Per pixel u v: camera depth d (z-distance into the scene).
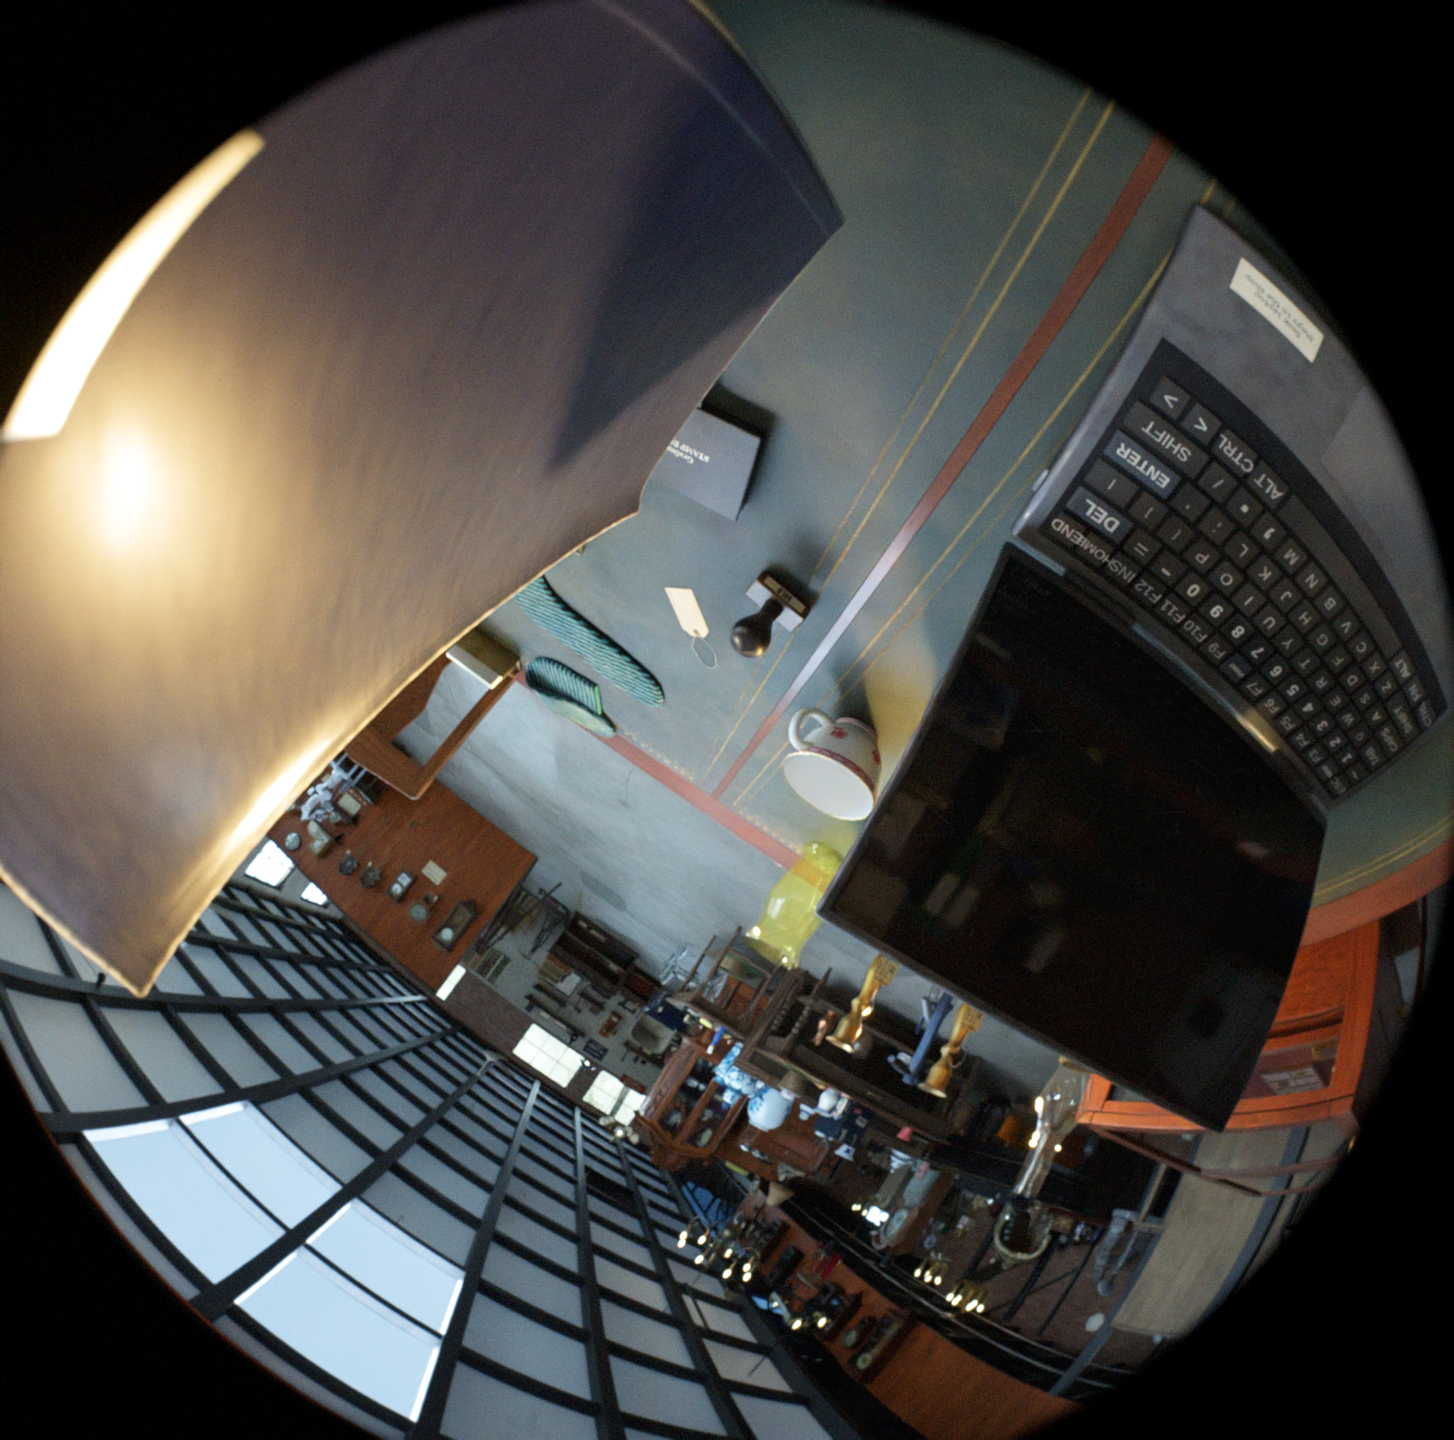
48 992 1.435
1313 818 0.227
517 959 11.624
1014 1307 3.630
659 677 0.632
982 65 0.086
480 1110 6.592
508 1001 11.219
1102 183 0.113
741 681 0.554
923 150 0.147
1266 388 0.126
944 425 0.264
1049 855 0.233
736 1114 5.713
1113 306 0.161
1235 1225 1.208
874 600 0.389
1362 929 0.363
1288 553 0.168
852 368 0.266
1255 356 0.119
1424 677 0.120
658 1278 4.125
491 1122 6.405
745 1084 4.017
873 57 0.109
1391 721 0.157
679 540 0.450
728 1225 7.203
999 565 0.268
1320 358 0.088
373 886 6.767
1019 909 0.228
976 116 0.118
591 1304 2.925
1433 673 0.112
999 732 0.247
